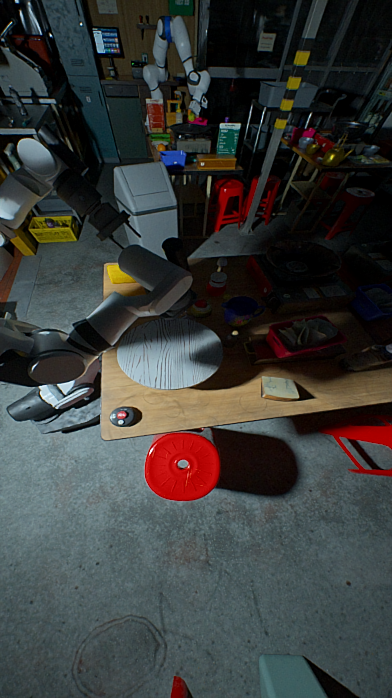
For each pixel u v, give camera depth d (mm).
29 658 790
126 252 329
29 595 875
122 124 2913
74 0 2068
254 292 837
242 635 834
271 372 650
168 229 1615
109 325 337
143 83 2582
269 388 597
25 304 1721
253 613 865
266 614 865
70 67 2453
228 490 1087
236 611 867
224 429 1247
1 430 1210
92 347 341
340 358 684
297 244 801
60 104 2274
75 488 1074
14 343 282
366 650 822
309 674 744
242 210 2418
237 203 2756
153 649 809
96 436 1207
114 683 766
